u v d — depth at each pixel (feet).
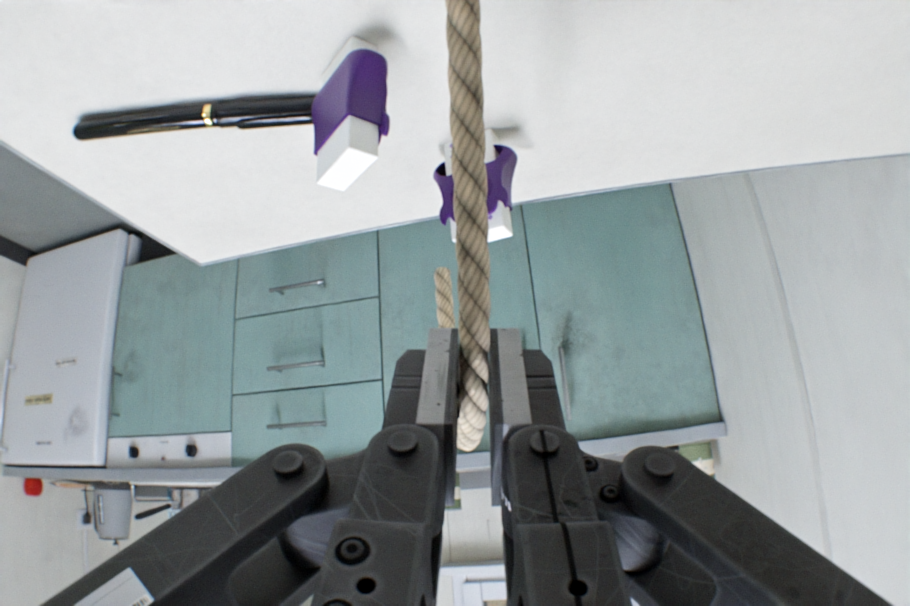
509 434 0.309
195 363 4.791
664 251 4.083
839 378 1.857
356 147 0.624
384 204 1.139
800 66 0.747
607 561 0.197
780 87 0.802
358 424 4.255
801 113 0.870
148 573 0.206
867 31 0.654
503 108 0.858
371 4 0.629
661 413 3.749
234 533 0.230
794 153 1.004
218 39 0.648
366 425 4.238
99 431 4.739
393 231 4.685
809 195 1.917
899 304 1.399
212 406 4.617
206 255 1.290
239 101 0.760
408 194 1.107
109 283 5.197
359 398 4.316
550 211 4.401
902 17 0.615
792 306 2.252
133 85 0.700
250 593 0.267
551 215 4.389
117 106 0.735
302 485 0.259
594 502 0.266
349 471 0.291
